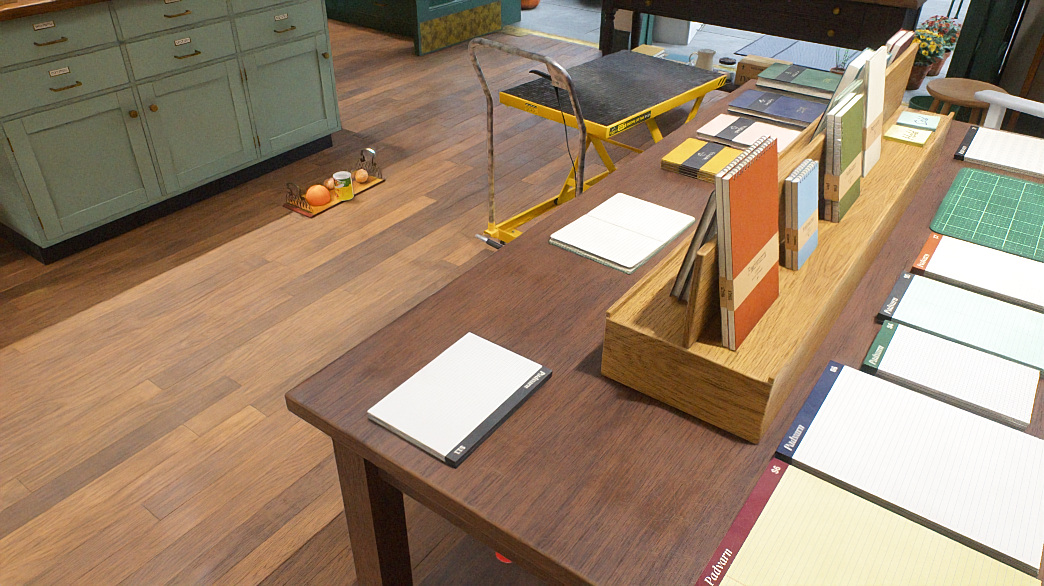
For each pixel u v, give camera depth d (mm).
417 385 1006
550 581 928
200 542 1753
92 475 1921
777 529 801
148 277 2698
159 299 2583
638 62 2806
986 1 3416
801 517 814
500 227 2767
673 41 5274
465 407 971
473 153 3651
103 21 2592
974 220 1431
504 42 5270
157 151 2914
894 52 1486
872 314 1174
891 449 908
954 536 811
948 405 975
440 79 4581
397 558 1204
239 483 1904
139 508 1834
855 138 1216
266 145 3323
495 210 3157
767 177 928
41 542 1749
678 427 960
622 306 1009
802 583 746
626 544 810
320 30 3357
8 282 2662
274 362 2306
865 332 1135
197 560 1712
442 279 2708
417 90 4408
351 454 1051
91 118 2675
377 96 4315
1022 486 862
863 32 3367
